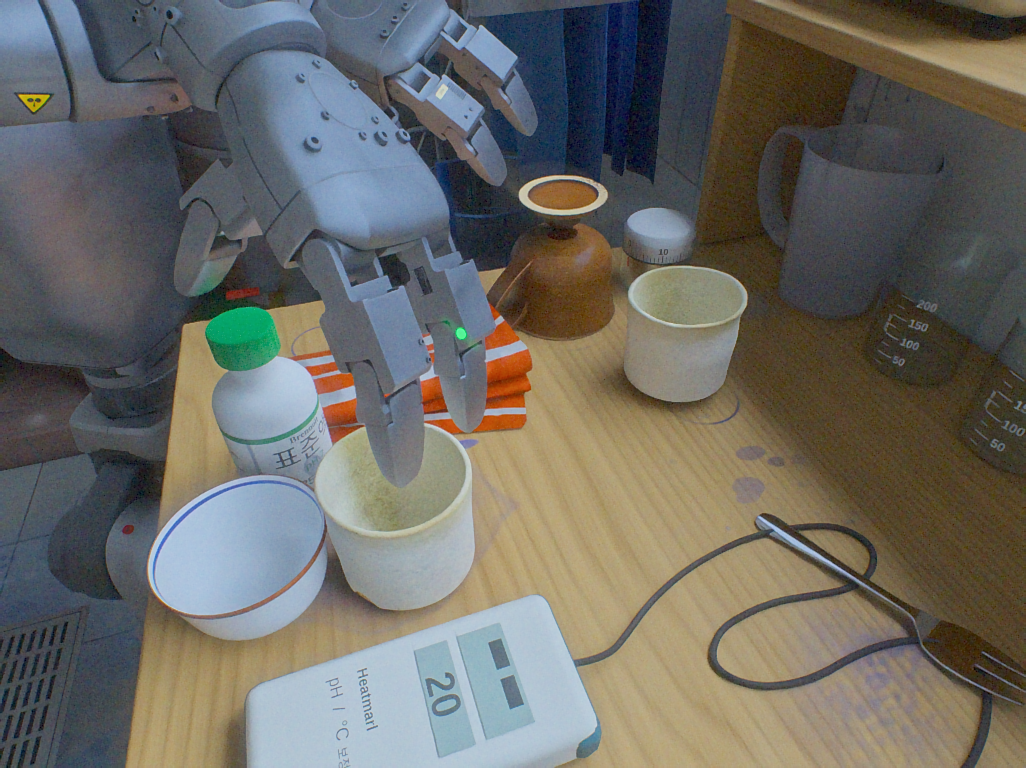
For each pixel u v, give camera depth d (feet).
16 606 4.471
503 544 1.319
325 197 0.783
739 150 2.006
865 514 1.355
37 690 4.047
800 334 1.813
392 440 0.858
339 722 0.982
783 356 1.743
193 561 1.205
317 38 0.896
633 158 2.734
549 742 0.959
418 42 1.473
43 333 1.709
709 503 1.384
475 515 1.375
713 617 1.192
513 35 2.523
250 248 4.936
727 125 1.943
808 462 1.463
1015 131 1.582
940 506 1.366
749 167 2.054
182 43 0.825
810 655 1.136
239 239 1.074
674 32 2.865
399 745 0.956
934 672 1.112
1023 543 1.297
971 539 1.306
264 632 1.108
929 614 1.168
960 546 1.294
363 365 0.828
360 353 0.824
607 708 1.077
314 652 1.161
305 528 1.263
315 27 0.882
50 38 0.836
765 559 1.280
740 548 1.299
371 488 1.276
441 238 0.995
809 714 1.065
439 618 1.202
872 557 1.266
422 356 0.872
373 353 0.815
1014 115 1.128
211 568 1.234
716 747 1.030
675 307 1.671
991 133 1.636
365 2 1.508
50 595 4.524
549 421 1.580
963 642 1.136
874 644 1.138
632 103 2.708
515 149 2.855
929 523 1.335
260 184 0.802
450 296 0.962
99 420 2.085
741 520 1.350
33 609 4.450
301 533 1.273
